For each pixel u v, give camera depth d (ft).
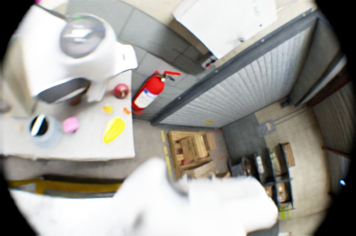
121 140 1.309
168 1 1.113
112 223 0.971
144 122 5.200
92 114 1.159
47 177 1.635
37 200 0.444
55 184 1.454
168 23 1.490
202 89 3.344
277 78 3.425
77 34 0.244
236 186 0.426
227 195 0.376
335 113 2.170
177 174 4.952
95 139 1.078
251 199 0.295
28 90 0.453
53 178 1.771
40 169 1.556
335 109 2.107
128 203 0.212
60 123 0.830
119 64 0.726
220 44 1.571
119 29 1.362
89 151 0.974
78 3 0.674
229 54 2.369
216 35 1.394
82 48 0.270
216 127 10.017
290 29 1.287
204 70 2.852
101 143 1.112
